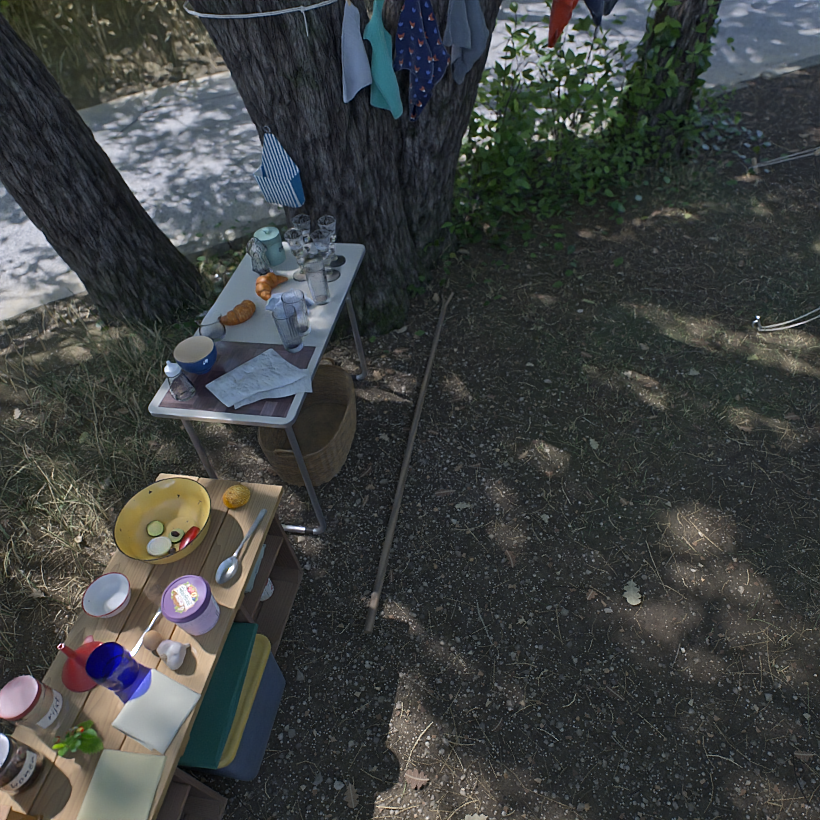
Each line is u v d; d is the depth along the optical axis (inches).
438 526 85.90
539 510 86.01
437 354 110.46
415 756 66.35
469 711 68.99
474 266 128.09
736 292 114.50
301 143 90.94
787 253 121.41
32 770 48.19
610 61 135.68
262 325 77.21
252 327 77.11
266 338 75.36
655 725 66.34
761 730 65.10
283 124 89.50
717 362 102.48
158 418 98.07
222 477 95.15
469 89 106.88
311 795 64.71
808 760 62.86
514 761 65.15
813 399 95.44
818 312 108.96
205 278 133.16
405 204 117.05
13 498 85.01
